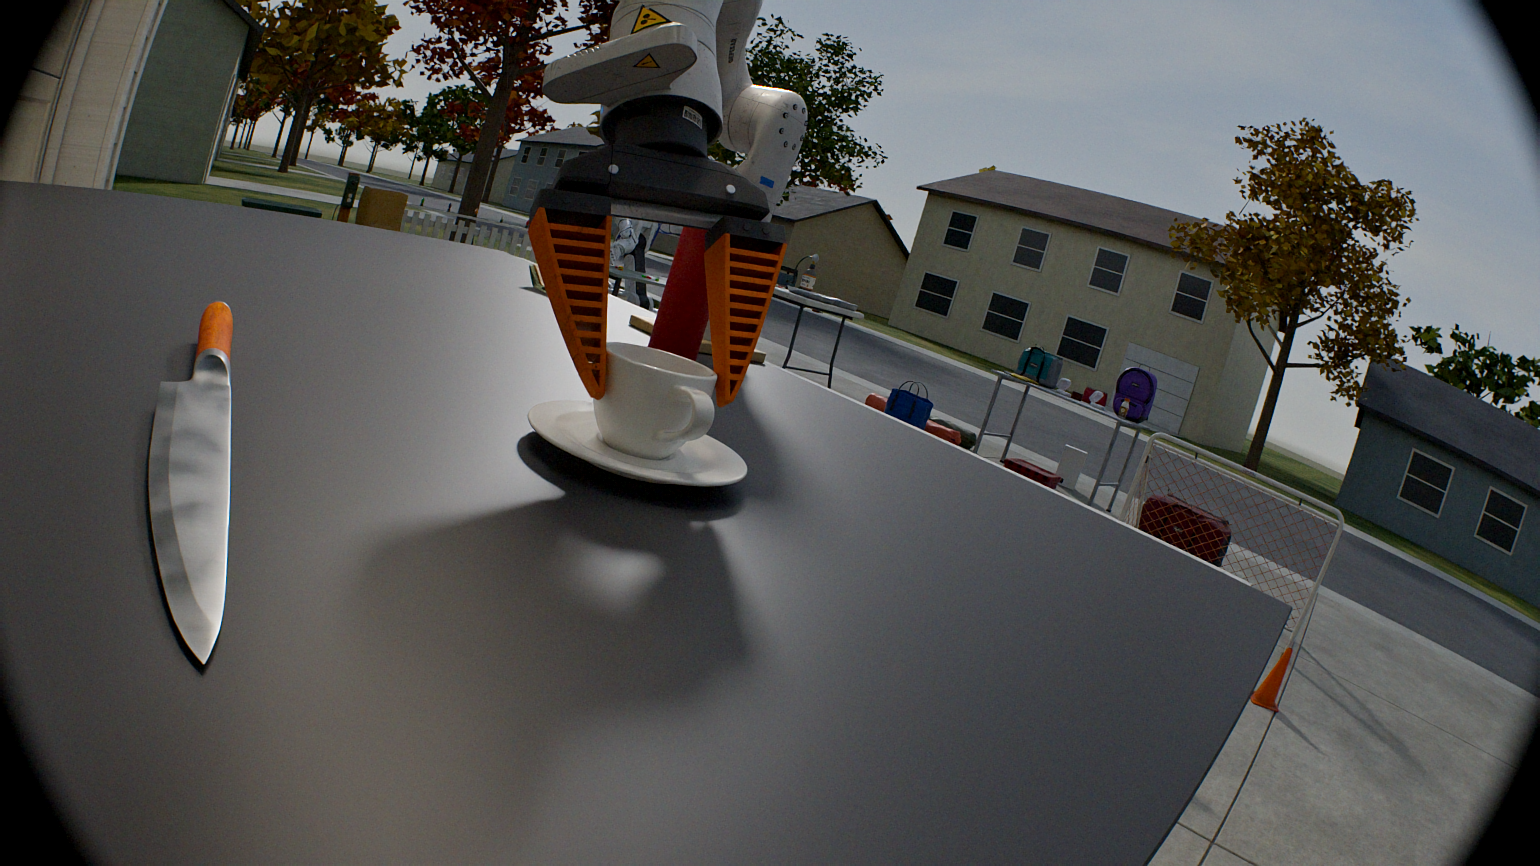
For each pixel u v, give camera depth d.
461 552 0.251
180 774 0.102
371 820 0.121
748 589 0.300
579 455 0.360
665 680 0.217
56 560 0.132
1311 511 2.763
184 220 0.786
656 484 0.392
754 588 0.303
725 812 0.165
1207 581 0.530
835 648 0.270
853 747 0.209
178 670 0.129
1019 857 0.169
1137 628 0.378
